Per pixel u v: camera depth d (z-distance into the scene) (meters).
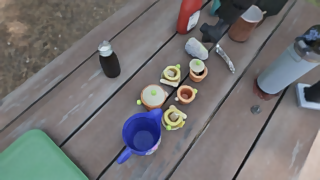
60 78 0.999
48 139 0.541
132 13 1.215
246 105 0.624
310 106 0.612
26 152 0.536
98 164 0.531
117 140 0.561
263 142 0.574
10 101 0.935
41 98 0.948
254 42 0.738
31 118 0.580
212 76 0.666
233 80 0.662
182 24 0.694
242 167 0.542
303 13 0.816
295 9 0.825
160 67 0.674
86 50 1.081
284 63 0.512
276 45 0.736
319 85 0.577
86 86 0.632
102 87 0.633
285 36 0.757
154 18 0.773
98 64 0.670
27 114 0.910
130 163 0.535
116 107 0.604
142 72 0.663
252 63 0.696
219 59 0.698
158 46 0.713
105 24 1.168
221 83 0.655
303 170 0.847
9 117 0.901
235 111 0.613
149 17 0.774
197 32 0.749
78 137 0.560
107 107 0.603
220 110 0.613
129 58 0.686
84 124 0.595
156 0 1.274
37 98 0.947
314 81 0.672
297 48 0.465
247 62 0.697
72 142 0.554
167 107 0.611
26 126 0.569
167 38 0.731
